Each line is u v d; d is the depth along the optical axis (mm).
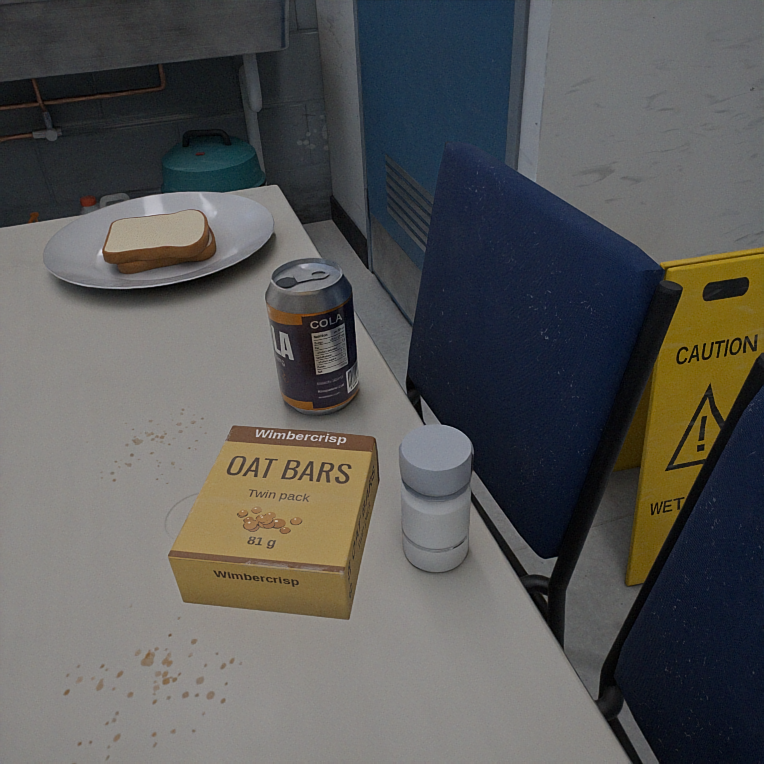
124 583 437
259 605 412
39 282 779
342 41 2097
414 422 552
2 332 694
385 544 453
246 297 730
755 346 1143
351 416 562
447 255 899
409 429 546
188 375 619
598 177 1229
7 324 706
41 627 414
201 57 1910
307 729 357
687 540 551
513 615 406
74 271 763
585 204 1252
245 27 1898
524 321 745
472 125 1363
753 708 487
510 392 787
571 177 1211
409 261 1930
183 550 400
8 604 428
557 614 806
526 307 740
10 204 2334
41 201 2360
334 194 2647
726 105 1231
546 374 720
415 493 398
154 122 2339
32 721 367
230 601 414
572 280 666
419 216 1773
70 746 356
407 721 358
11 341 679
